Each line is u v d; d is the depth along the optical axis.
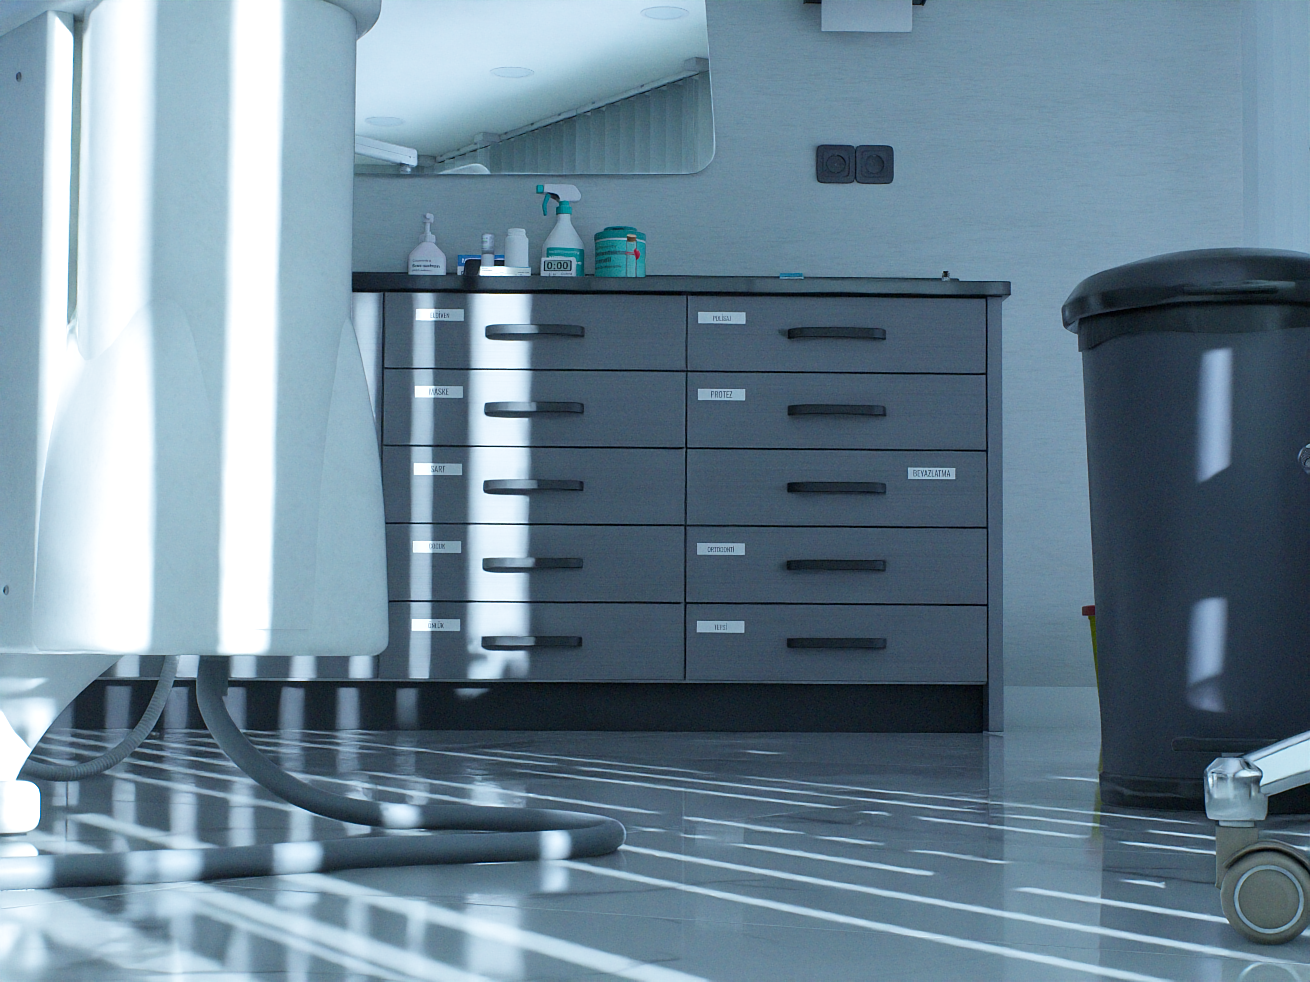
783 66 5.129
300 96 1.787
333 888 1.529
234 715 4.559
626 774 2.968
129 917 1.357
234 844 1.868
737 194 5.106
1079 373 5.105
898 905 1.446
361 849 1.655
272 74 1.772
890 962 1.180
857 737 4.315
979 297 4.616
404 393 4.552
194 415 1.733
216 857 1.571
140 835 1.952
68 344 1.835
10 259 1.879
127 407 1.727
